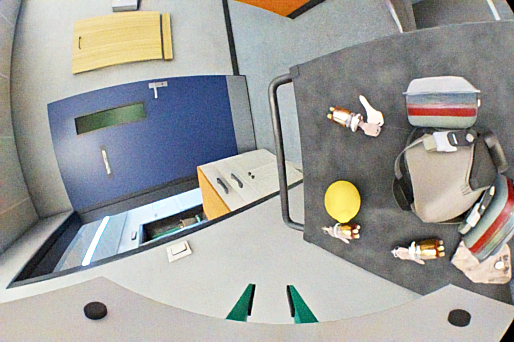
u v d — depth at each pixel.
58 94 0.828
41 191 0.816
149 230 3.608
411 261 0.182
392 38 0.141
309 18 0.888
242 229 0.626
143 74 1.271
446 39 0.081
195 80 1.436
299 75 0.306
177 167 1.467
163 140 1.363
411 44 0.124
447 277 0.118
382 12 0.505
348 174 0.278
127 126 1.166
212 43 1.590
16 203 0.543
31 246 0.432
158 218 3.761
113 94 1.049
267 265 0.426
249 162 1.551
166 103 1.326
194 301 0.324
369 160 0.236
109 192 1.133
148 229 3.579
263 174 1.395
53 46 0.667
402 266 0.197
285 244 0.501
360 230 0.274
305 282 0.343
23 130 0.650
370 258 0.258
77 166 0.948
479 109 0.075
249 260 0.457
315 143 0.327
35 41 0.520
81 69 0.875
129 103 1.142
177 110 1.393
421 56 0.119
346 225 0.283
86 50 0.853
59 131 0.817
